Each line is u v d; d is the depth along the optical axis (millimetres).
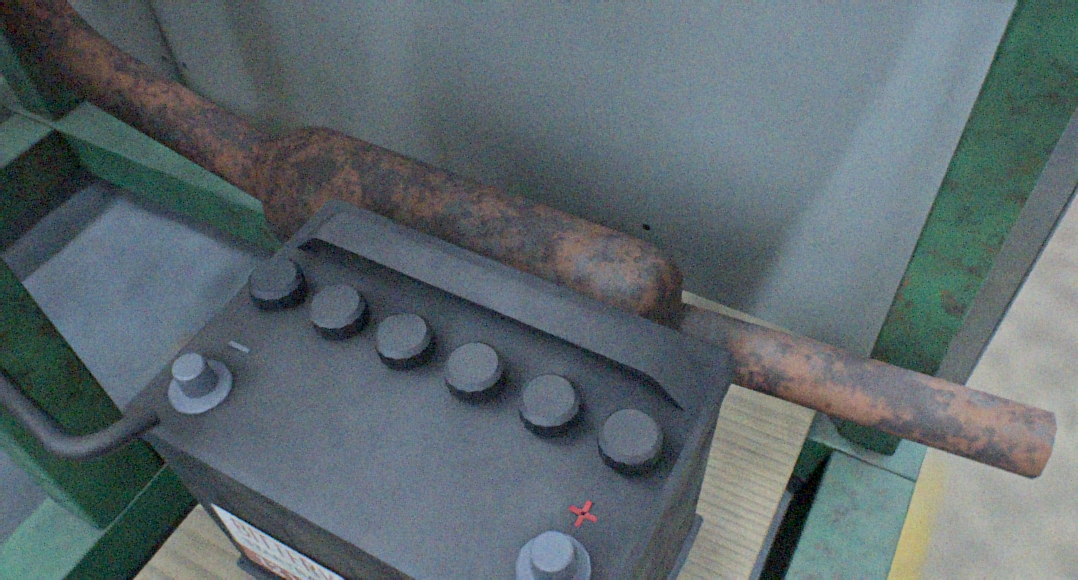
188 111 631
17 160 895
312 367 445
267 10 869
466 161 882
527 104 781
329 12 825
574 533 381
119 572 648
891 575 665
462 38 763
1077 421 744
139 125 636
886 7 557
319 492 399
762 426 640
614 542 378
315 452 413
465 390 416
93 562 620
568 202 848
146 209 963
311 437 418
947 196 453
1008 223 447
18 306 493
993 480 712
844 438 642
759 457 624
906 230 672
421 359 436
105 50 631
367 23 810
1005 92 400
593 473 399
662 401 423
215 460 414
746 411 649
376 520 389
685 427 413
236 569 586
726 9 615
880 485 617
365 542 384
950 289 495
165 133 633
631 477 397
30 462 544
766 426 640
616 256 523
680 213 782
